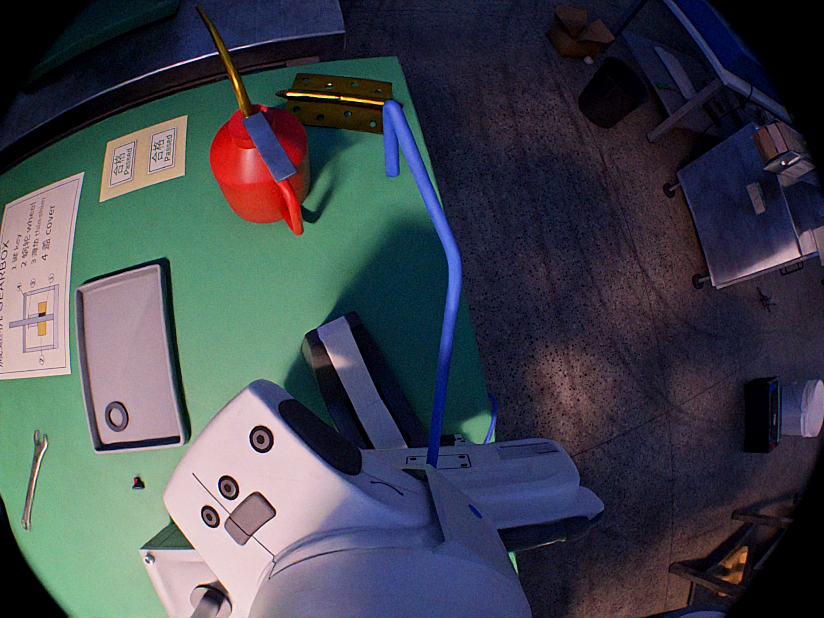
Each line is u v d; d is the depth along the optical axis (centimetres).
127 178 31.4
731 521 127.5
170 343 29.6
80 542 25.0
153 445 27.5
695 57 183.9
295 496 10.5
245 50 36.5
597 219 134.8
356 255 33.9
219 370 30.7
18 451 25.0
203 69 37.0
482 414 33.4
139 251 30.9
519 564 110.9
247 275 32.2
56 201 29.8
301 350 32.0
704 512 125.2
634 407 125.6
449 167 128.1
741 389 137.9
